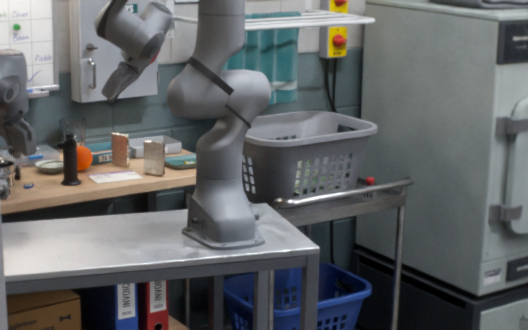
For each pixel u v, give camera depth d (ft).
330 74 12.399
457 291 11.522
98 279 7.243
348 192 10.122
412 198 11.865
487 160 10.732
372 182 10.655
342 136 10.458
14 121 9.106
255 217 7.879
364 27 12.181
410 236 11.987
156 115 11.247
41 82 10.378
